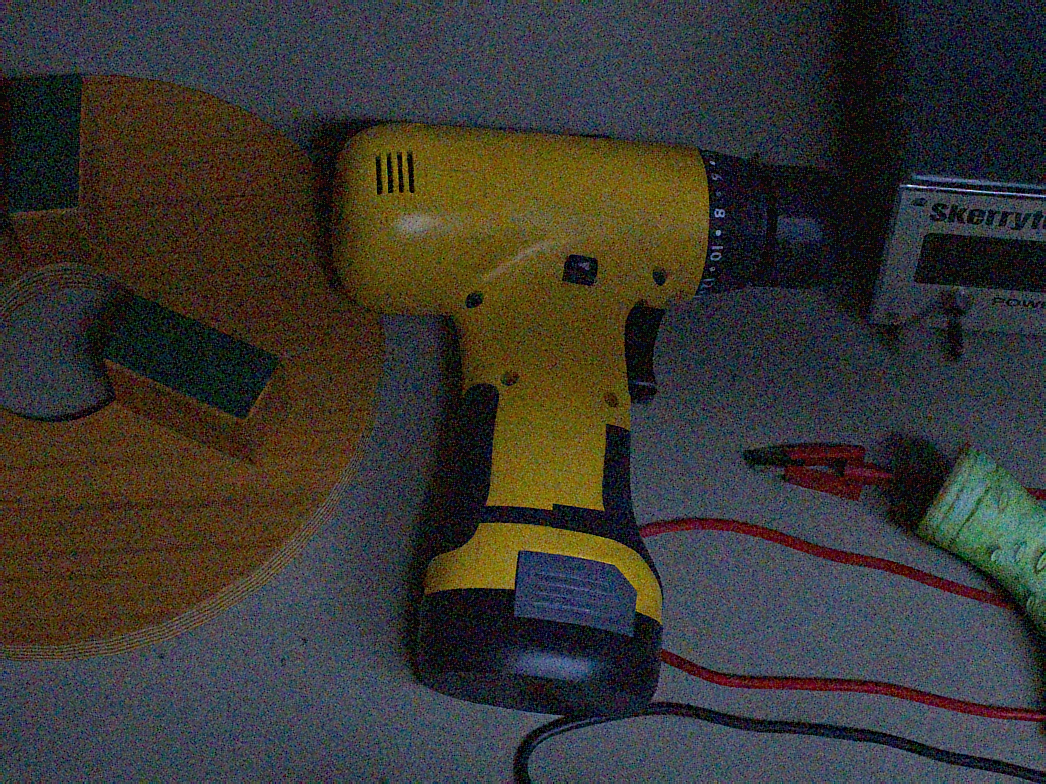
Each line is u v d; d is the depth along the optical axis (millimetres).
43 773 753
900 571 775
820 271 799
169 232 824
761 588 777
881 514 788
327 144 858
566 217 766
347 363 799
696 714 755
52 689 766
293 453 785
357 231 757
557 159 772
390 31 879
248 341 804
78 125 801
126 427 791
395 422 807
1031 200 732
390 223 752
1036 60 754
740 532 784
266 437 776
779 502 791
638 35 876
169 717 761
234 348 761
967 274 775
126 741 758
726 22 878
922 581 774
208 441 780
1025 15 762
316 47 877
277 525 774
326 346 803
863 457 791
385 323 824
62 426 791
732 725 753
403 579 782
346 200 762
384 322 824
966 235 754
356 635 773
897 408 805
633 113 861
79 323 827
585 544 728
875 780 747
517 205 762
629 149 784
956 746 751
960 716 756
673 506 791
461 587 725
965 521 753
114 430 790
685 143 854
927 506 789
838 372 812
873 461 797
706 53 872
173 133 842
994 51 756
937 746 751
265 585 782
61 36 883
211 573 766
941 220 748
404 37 878
